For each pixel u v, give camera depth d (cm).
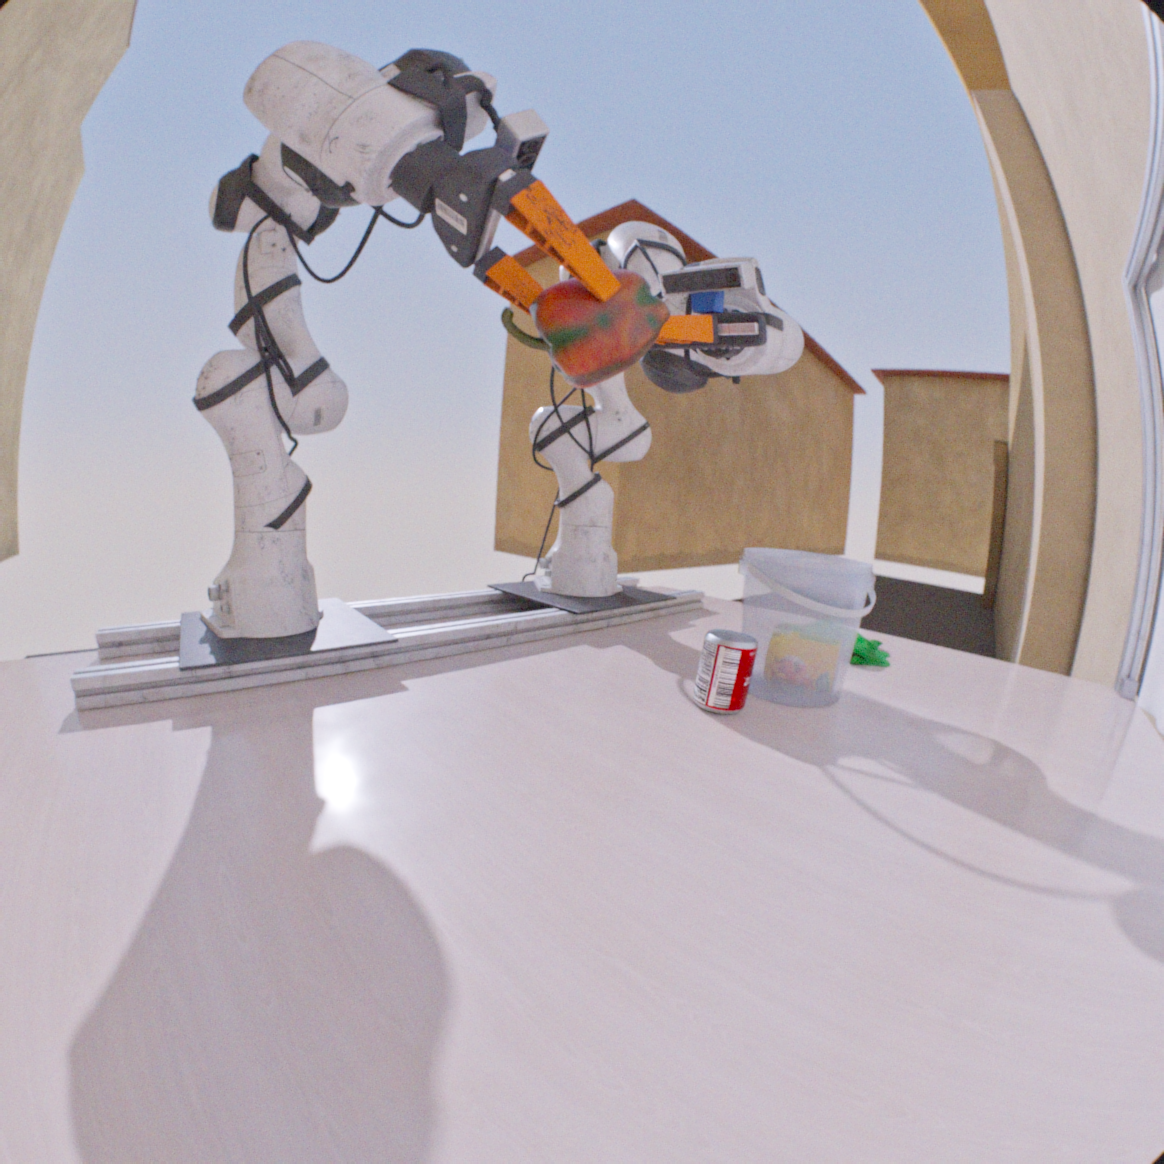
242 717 45.5
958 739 47.8
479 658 73.3
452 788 39.1
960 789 37.2
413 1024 16.9
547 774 42.8
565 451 96.6
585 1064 15.7
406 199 25.7
